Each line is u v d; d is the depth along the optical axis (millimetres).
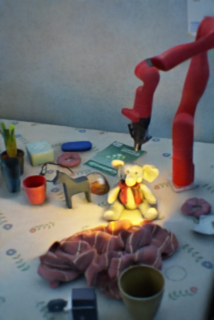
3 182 2430
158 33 2511
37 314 1728
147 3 2453
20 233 2108
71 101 2893
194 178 2354
